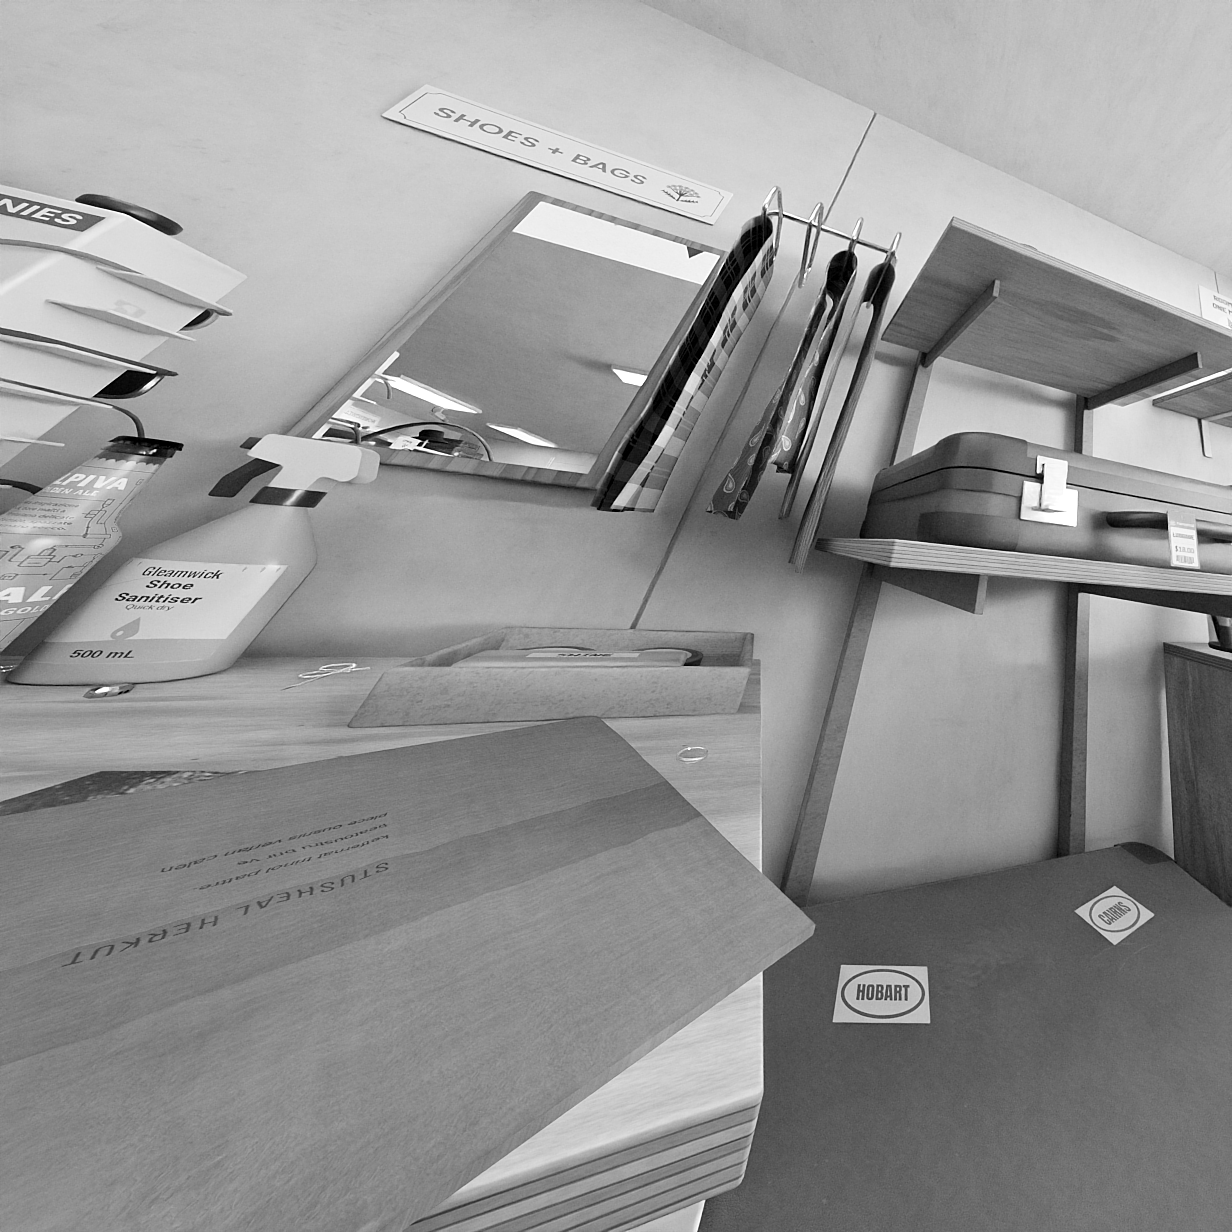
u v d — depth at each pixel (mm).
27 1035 109
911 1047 312
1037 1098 289
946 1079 295
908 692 605
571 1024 127
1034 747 647
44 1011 114
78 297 335
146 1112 99
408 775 229
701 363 481
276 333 479
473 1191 96
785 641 568
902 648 623
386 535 456
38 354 327
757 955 153
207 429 433
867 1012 332
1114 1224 237
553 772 246
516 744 272
